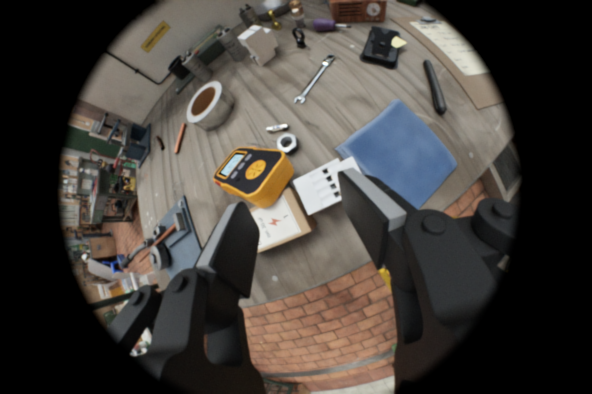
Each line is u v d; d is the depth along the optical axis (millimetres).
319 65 240
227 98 266
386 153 187
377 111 200
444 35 150
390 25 199
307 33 262
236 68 312
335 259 198
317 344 937
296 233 163
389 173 183
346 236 197
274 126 240
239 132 274
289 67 261
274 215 173
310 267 207
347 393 720
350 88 217
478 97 132
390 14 200
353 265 189
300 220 163
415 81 181
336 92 224
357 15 208
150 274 1202
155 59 320
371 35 198
